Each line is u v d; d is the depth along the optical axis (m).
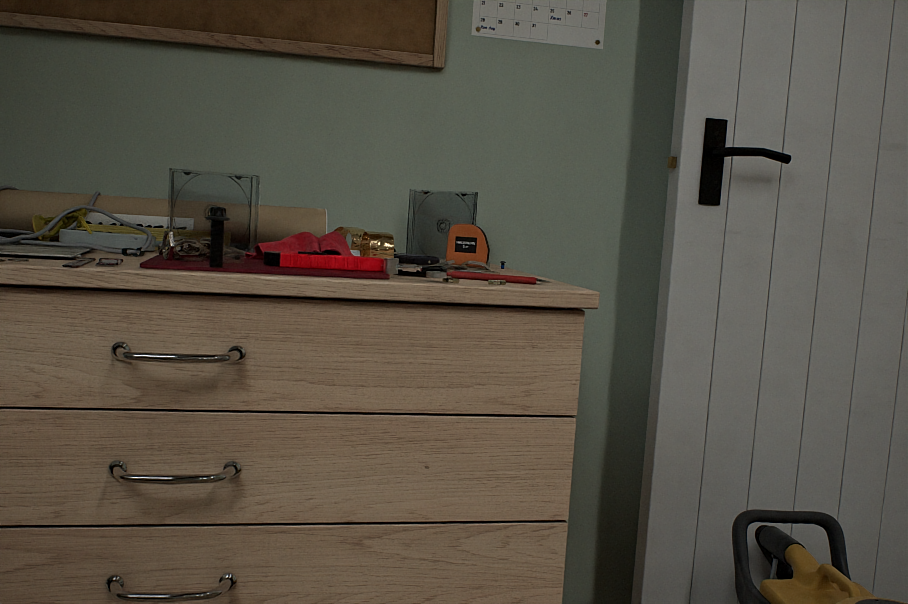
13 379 0.969
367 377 1.049
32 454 0.982
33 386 0.974
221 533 1.034
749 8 1.523
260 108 1.566
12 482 0.980
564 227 1.706
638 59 1.699
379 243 1.289
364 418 1.054
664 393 1.567
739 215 1.563
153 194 1.546
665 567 1.608
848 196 1.612
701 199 1.537
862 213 1.623
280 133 1.578
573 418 1.109
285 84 1.571
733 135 1.544
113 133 1.521
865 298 1.645
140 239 1.289
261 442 1.032
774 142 1.564
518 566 1.116
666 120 1.724
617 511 1.796
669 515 1.597
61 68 1.493
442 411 1.073
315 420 1.042
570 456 1.114
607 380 1.760
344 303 1.034
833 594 1.346
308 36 1.557
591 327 1.740
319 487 1.052
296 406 1.036
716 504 1.618
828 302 1.627
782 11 1.539
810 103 1.572
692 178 1.534
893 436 1.695
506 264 1.690
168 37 1.503
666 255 1.561
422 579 1.092
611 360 1.757
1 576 0.989
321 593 1.067
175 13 1.509
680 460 1.590
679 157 1.528
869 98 1.600
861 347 1.655
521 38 1.647
